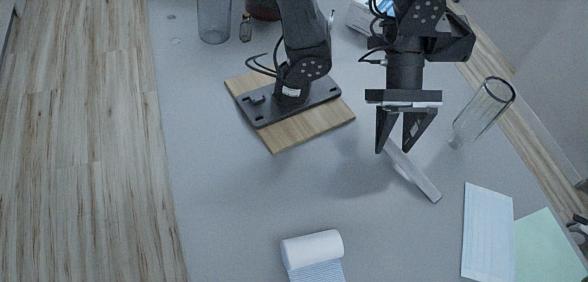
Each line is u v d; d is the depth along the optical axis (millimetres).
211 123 613
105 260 1223
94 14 1948
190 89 648
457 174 637
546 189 1750
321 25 511
